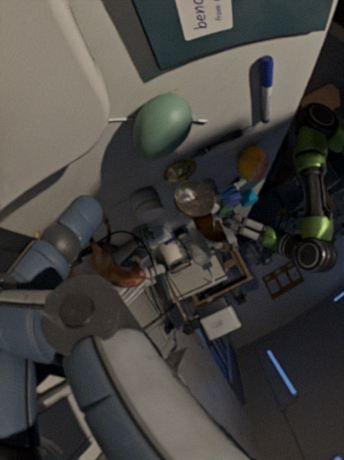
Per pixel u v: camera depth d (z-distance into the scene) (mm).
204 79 197
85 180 257
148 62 149
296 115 2052
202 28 124
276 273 4462
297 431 1121
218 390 1336
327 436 868
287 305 4269
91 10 78
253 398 2042
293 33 150
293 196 4132
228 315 893
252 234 475
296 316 4184
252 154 365
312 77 1475
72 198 274
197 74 187
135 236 479
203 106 240
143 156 203
